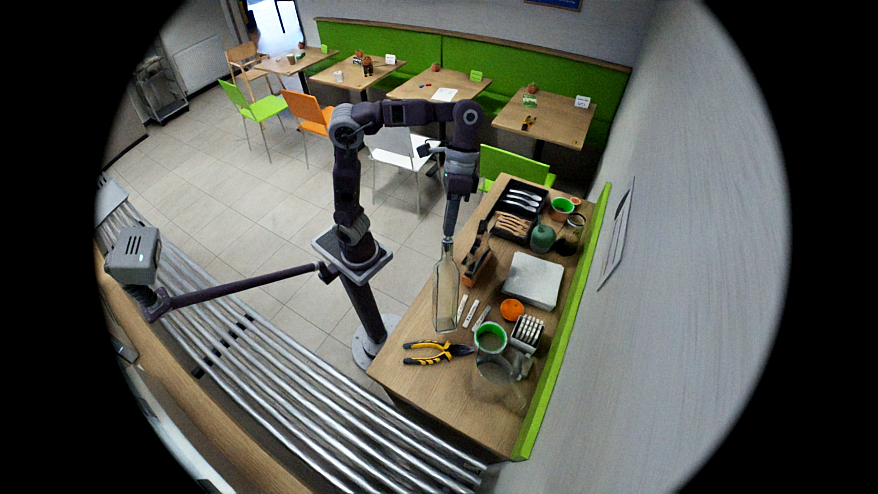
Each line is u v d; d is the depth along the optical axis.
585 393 0.445
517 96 2.257
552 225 1.167
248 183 2.756
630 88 1.858
